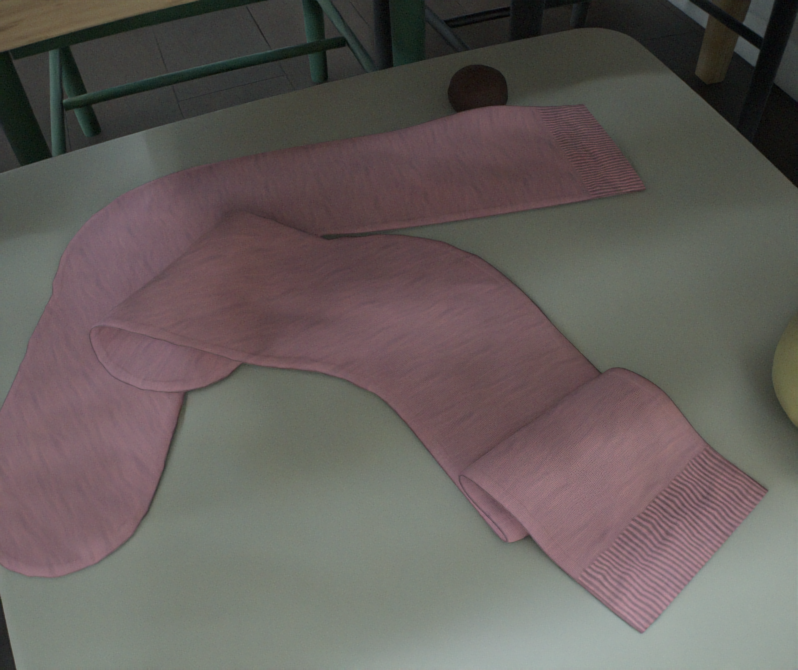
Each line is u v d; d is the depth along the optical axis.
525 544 0.271
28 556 0.270
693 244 0.359
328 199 0.382
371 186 0.387
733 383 0.309
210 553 0.272
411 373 0.316
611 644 0.247
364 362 0.320
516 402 0.305
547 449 0.276
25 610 0.259
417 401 0.307
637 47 0.469
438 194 0.381
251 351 0.323
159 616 0.258
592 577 0.260
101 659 0.248
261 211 0.378
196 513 0.282
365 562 0.269
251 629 0.254
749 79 1.213
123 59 1.306
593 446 0.276
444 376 0.314
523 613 0.255
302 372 0.320
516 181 0.386
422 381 0.313
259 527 0.278
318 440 0.300
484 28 1.320
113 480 0.289
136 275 0.355
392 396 0.309
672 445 0.284
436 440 0.296
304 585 0.264
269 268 0.347
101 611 0.259
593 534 0.268
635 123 0.418
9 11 0.148
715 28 1.127
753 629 0.246
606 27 1.318
